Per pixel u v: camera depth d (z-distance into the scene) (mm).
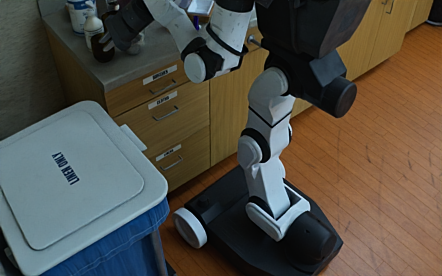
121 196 966
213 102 1824
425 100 2691
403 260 1849
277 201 1682
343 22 992
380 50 2689
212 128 1933
